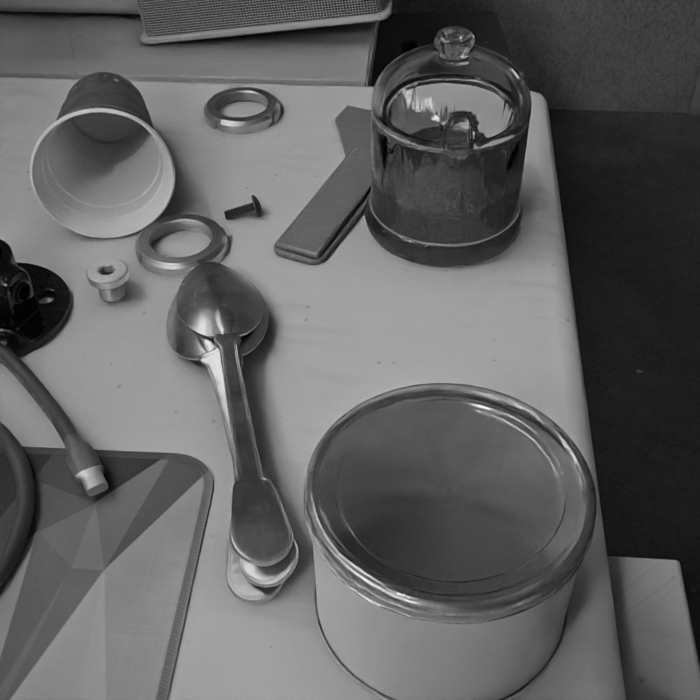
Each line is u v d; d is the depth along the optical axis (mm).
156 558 418
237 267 564
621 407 1651
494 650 341
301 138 666
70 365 507
